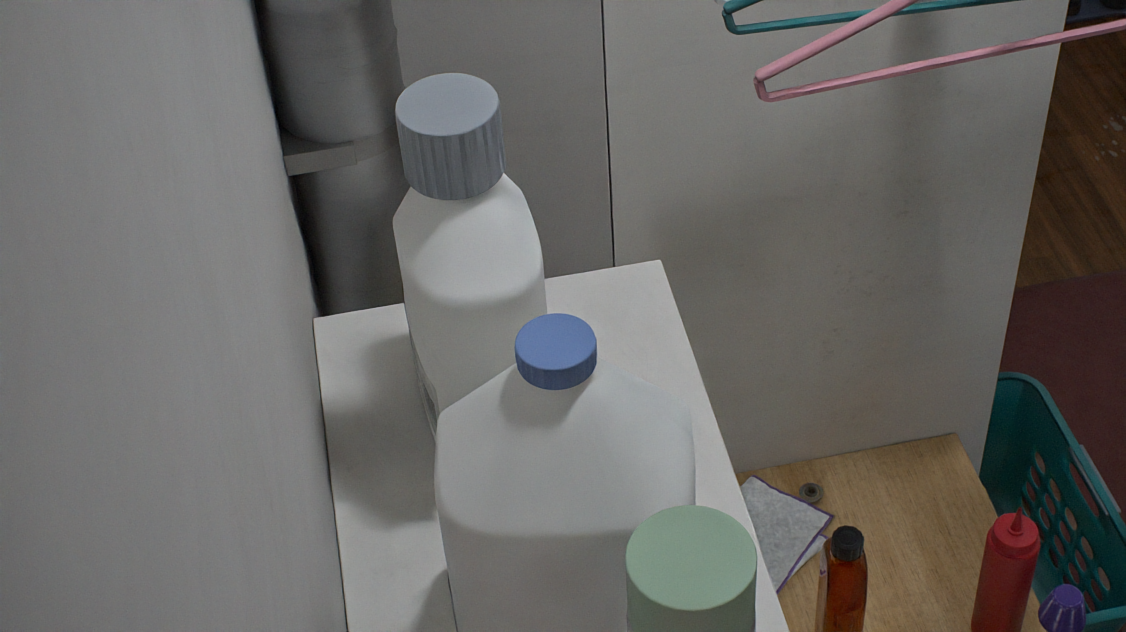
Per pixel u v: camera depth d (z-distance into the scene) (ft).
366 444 3.895
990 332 6.132
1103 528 8.818
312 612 2.770
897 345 6.081
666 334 4.107
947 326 6.062
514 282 3.390
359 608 3.559
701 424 3.889
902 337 6.056
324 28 3.951
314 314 4.412
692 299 5.705
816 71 5.117
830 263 5.715
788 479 6.366
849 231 5.626
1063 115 12.566
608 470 2.943
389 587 3.595
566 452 2.938
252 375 2.448
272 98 4.199
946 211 5.650
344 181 4.284
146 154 1.730
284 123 4.243
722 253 5.580
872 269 5.776
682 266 5.586
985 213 5.694
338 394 4.015
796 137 5.287
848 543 5.267
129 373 1.397
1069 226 11.672
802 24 4.378
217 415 1.947
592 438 2.941
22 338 1.032
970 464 6.376
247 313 2.538
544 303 3.517
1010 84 5.309
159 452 1.482
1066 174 12.074
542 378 2.906
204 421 1.823
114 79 1.598
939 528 6.163
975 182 5.581
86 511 1.132
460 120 3.299
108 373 1.301
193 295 1.917
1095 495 8.866
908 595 5.955
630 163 5.228
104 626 1.126
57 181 1.230
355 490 3.796
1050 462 9.332
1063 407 10.445
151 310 1.579
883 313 5.945
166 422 1.552
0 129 1.072
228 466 1.968
